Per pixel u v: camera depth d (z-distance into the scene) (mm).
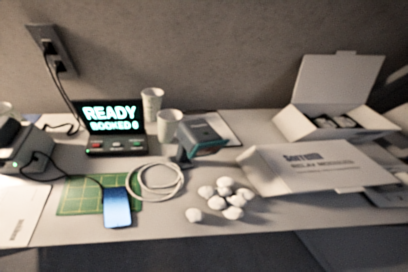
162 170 358
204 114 493
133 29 313
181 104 531
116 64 381
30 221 281
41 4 270
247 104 549
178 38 333
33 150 320
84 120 341
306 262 976
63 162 369
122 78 420
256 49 365
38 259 969
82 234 270
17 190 319
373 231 698
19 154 284
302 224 285
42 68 381
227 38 339
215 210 300
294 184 256
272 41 350
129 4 276
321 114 458
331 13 305
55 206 301
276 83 466
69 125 456
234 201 276
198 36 332
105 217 279
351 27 331
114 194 307
